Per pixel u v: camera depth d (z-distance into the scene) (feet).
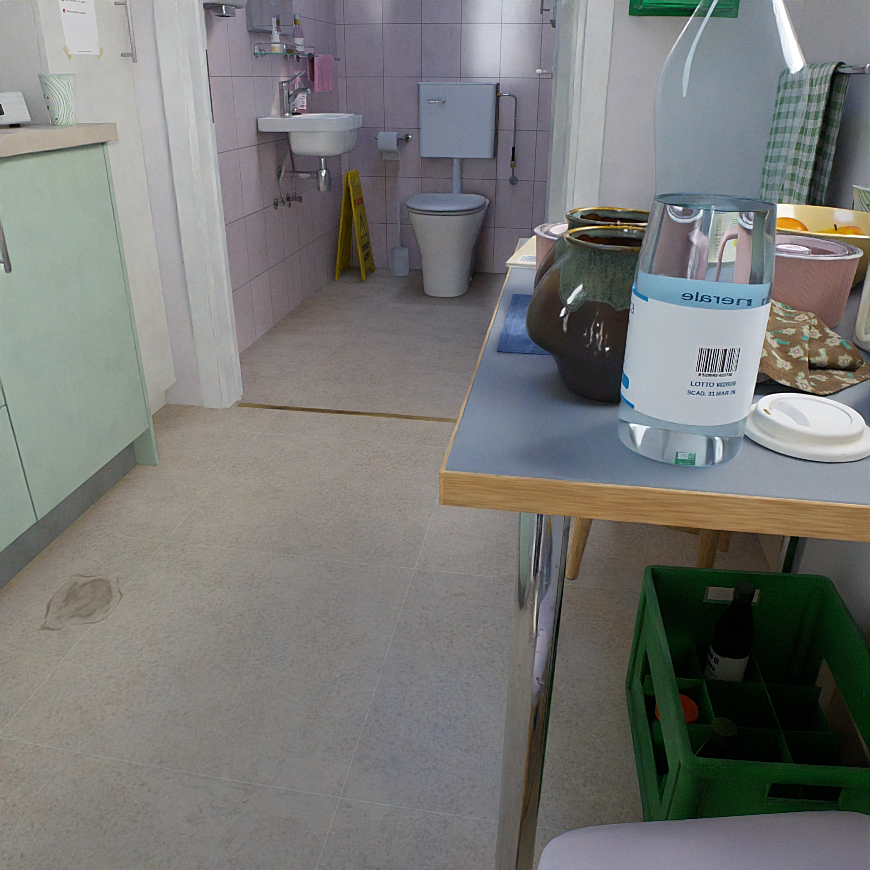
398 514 6.078
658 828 1.905
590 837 1.884
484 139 12.148
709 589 5.196
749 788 2.860
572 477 1.589
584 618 4.918
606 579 5.303
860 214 3.322
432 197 11.712
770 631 4.036
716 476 1.595
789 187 4.887
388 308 11.424
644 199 6.391
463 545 5.683
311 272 12.039
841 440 1.664
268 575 5.321
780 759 3.494
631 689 4.211
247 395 8.306
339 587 5.205
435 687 4.352
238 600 5.062
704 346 1.493
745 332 1.488
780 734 3.520
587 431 1.795
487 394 1.998
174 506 6.160
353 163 13.095
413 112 12.560
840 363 2.159
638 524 5.958
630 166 6.294
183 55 6.491
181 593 5.122
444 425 7.624
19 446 4.941
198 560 5.476
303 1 10.616
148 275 7.217
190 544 5.662
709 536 4.653
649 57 5.908
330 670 4.471
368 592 5.157
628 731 4.052
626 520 1.592
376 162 13.024
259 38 9.251
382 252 13.709
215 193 7.209
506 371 2.154
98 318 5.718
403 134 12.744
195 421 7.677
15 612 4.902
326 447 7.159
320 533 5.818
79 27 5.803
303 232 11.506
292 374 8.893
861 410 1.922
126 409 6.216
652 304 1.525
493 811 3.599
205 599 5.067
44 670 4.420
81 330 5.518
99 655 4.551
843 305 2.522
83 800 3.609
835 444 1.667
